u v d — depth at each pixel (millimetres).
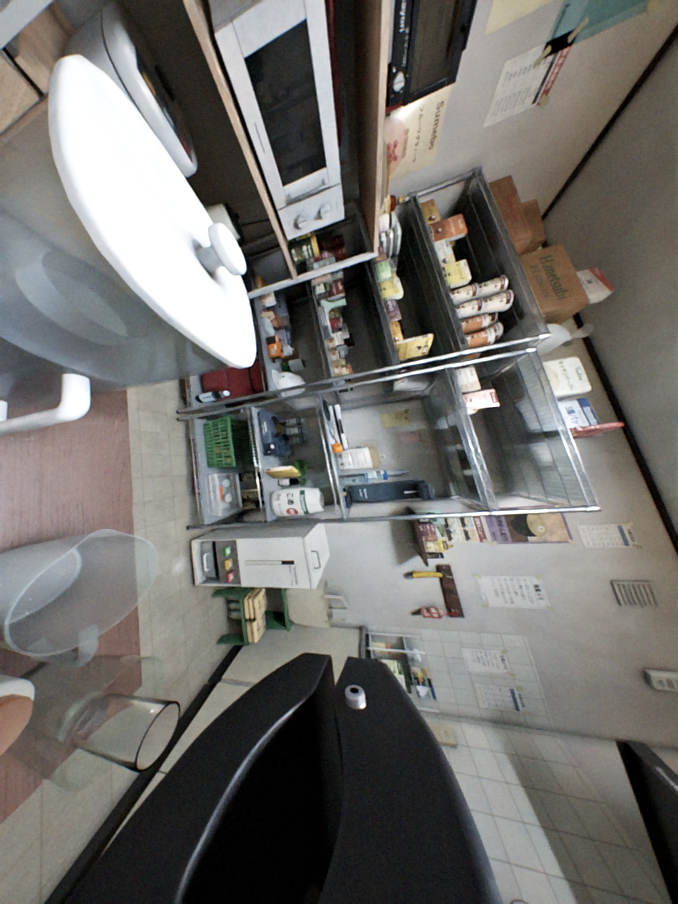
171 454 1153
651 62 743
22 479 206
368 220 937
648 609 976
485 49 689
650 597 966
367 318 1451
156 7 577
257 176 683
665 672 934
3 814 161
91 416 271
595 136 914
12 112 525
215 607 1206
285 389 1083
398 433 1334
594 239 1022
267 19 469
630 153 851
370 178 778
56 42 545
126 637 256
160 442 1107
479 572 1152
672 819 582
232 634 1280
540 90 779
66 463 239
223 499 1271
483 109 809
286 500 1037
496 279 896
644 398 976
